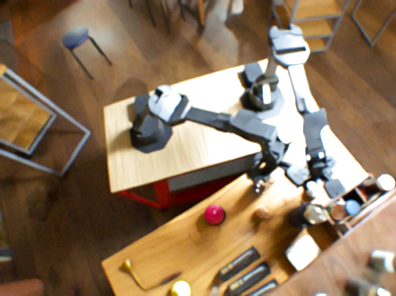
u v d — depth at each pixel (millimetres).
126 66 2296
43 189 1897
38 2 3112
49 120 2141
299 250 679
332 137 840
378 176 1606
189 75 2146
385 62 1968
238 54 2177
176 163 960
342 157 785
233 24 2344
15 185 1949
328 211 675
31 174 1970
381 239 377
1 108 1699
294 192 785
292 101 1003
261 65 1094
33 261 1669
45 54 2580
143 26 2506
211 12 2458
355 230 391
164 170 954
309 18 1676
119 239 1668
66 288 1568
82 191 1846
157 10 2589
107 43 2478
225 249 745
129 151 1006
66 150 2014
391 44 2040
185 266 738
